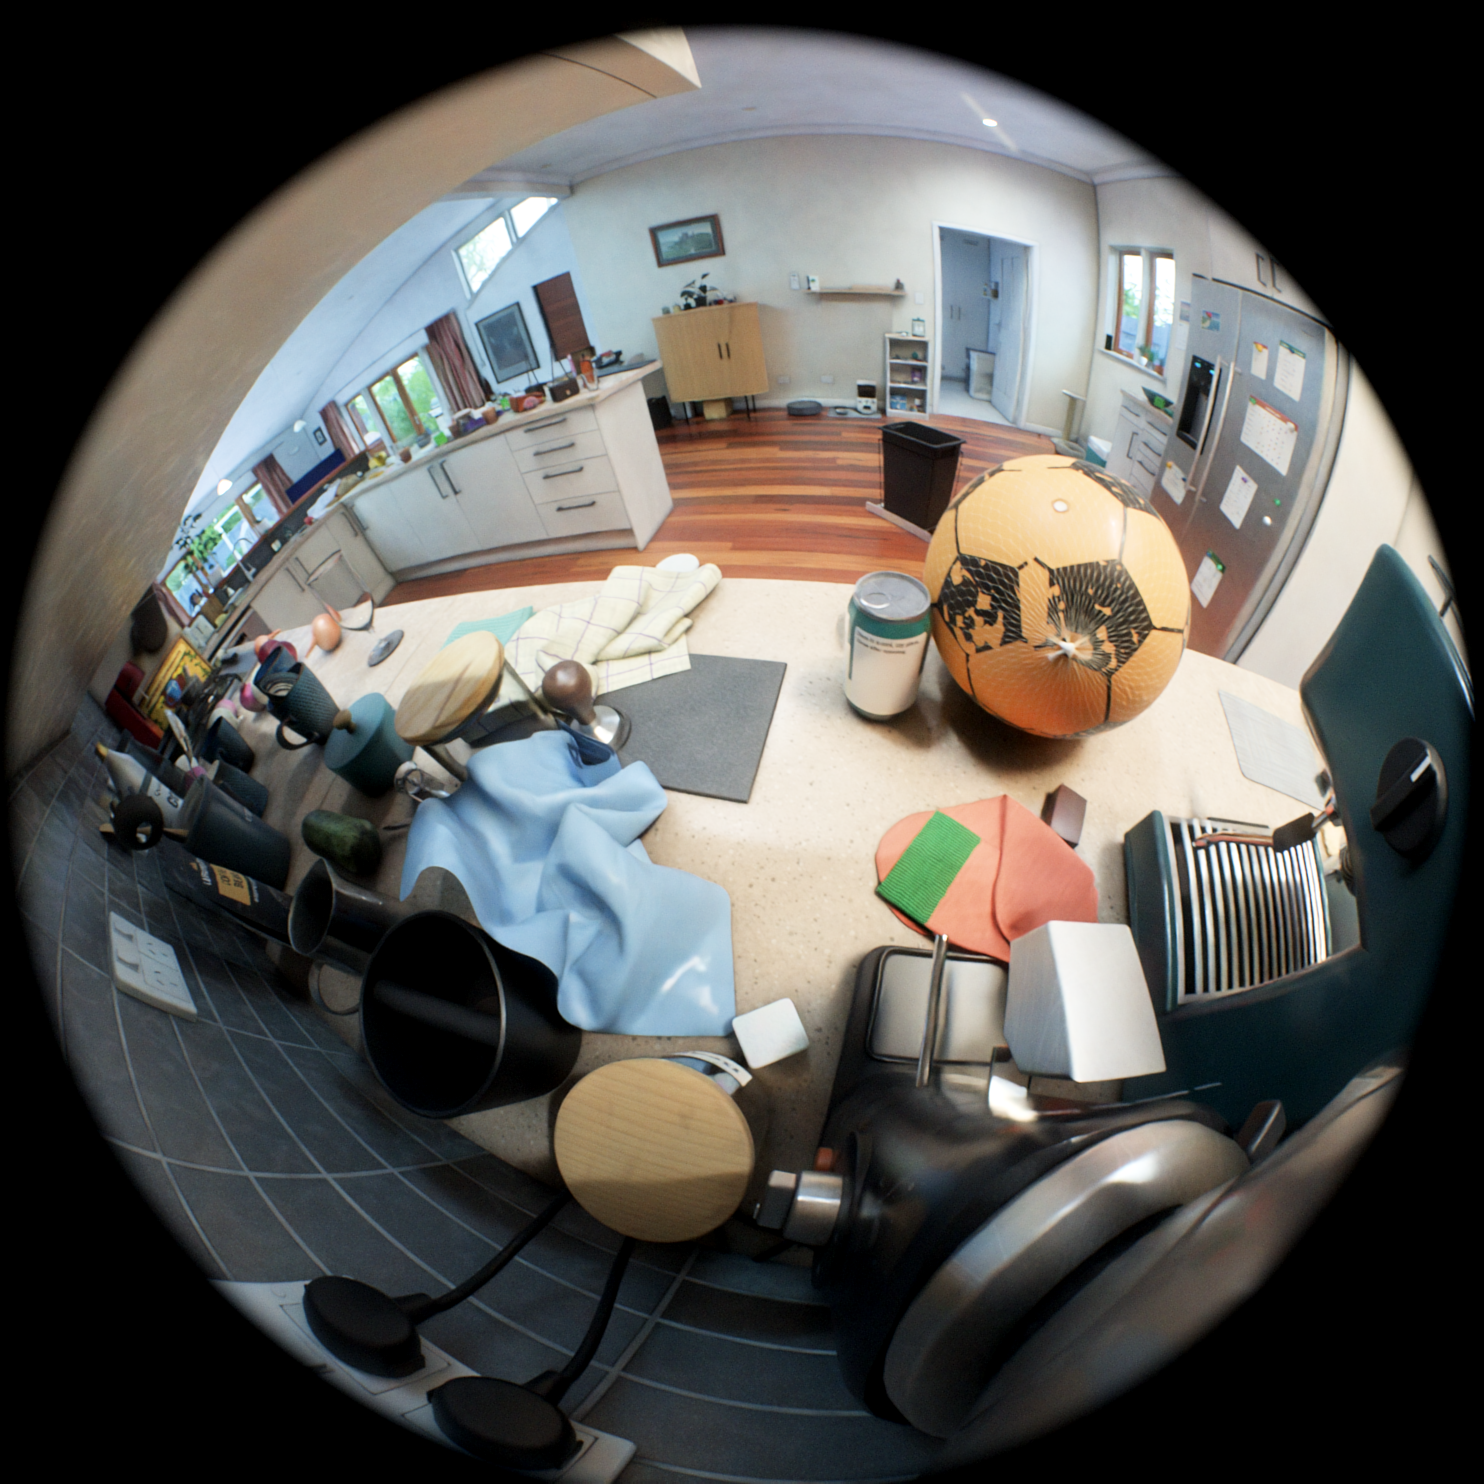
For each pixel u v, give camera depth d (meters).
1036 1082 0.208
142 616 0.541
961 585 0.253
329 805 0.426
